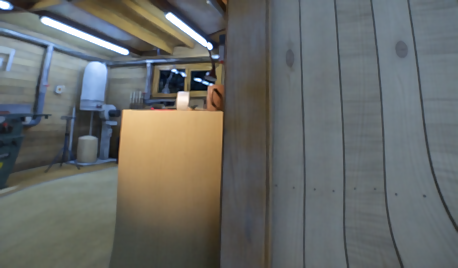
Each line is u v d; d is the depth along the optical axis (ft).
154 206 2.633
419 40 1.912
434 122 1.771
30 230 6.156
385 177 1.799
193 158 2.610
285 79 2.188
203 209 2.467
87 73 14.482
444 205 1.689
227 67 2.198
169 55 16.448
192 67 15.747
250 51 2.162
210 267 2.322
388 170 1.800
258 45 2.150
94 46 15.492
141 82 16.692
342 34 2.117
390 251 1.711
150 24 12.985
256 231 1.846
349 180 1.873
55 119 13.373
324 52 2.133
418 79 1.871
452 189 1.685
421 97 1.834
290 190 1.992
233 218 1.919
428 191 1.708
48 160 12.849
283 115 2.130
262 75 2.084
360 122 1.936
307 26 2.224
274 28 2.316
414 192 1.726
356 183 1.852
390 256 1.709
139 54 16.954
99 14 10.640
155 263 2.498
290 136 2.078
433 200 1.695
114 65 17.320
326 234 1.838
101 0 10.288
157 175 2.696
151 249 2.542
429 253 1.671
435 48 1.865
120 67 17.506
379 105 1.917
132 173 2.796
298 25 2.252
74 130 14.562
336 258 1.787
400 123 1.841
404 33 1.959
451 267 1.650
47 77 12.643
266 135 2.019
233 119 2.084
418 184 1.728
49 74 13.157
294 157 2.035
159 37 14.827
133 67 17.155
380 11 2.054
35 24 11.785
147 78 16.095
